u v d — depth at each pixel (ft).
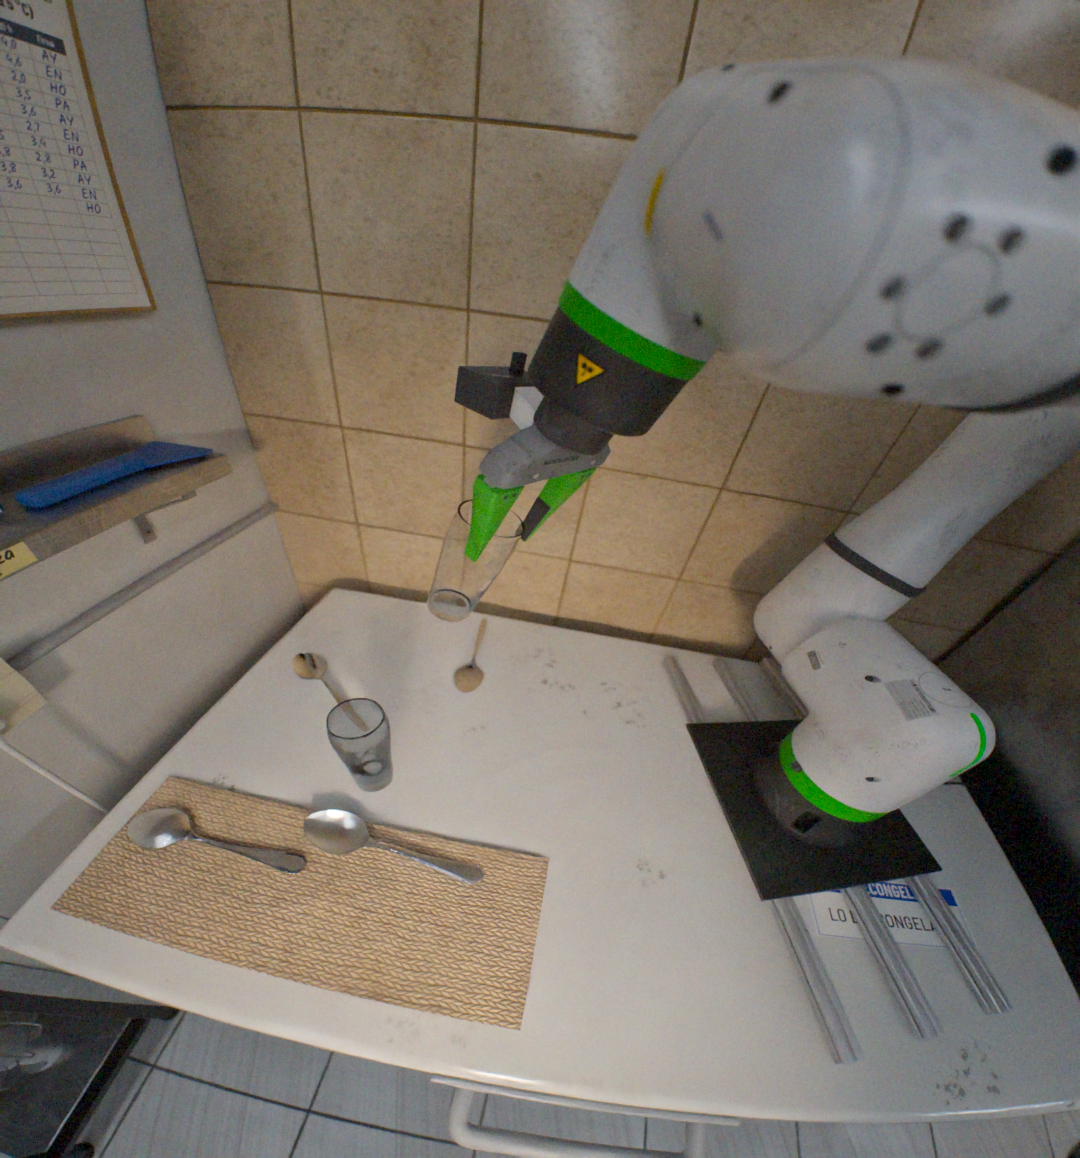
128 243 1.383
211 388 1.992
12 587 1.390
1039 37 0.937
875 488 1.986
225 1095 2.413
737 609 2.618
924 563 1.417
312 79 1.292
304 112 1.359
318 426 2.202
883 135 0.284
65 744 1.678
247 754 1.699
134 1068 2.430
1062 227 0.310
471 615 2.605
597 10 1.101
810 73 0.350
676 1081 1.047
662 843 1.614
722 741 1.952
